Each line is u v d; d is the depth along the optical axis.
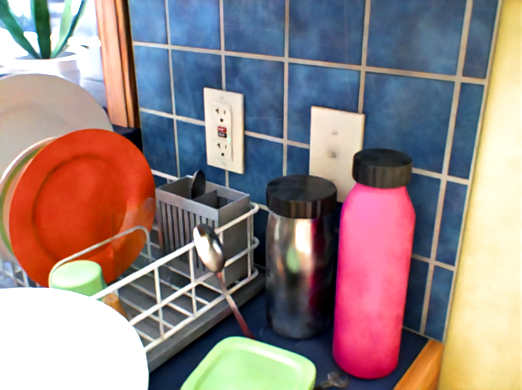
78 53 0.926
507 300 0.554
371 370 0.556
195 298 0.655
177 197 0.663
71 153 0.616
